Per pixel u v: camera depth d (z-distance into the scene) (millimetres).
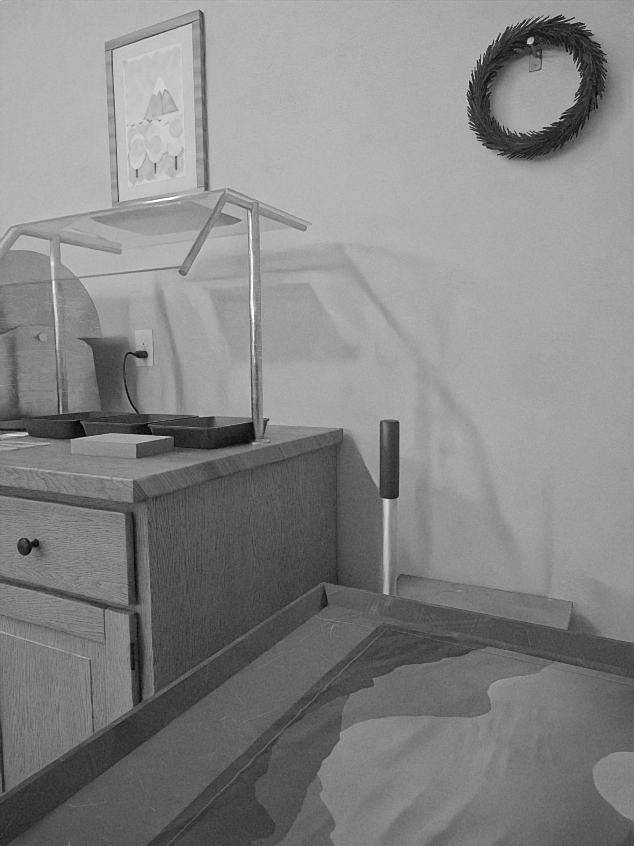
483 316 1390
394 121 1445
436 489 1480
